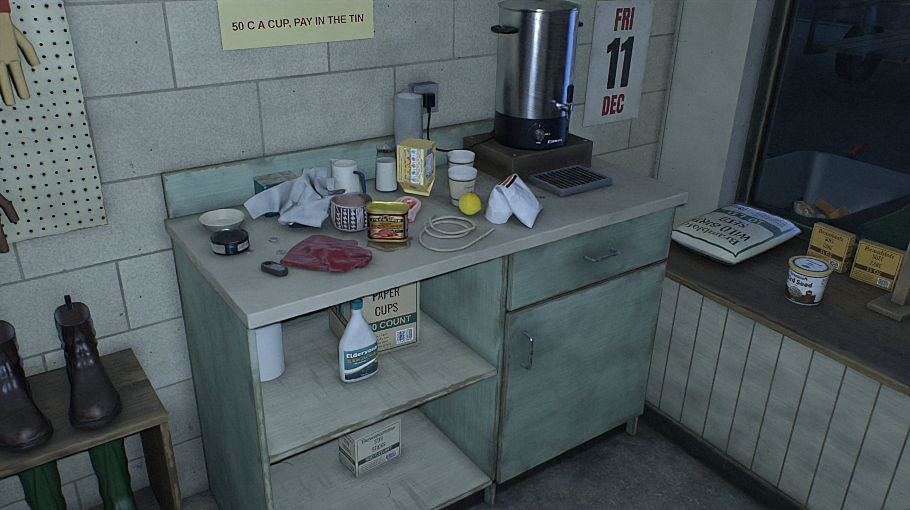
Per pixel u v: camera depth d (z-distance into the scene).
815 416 2.058
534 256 1.914
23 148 1.642
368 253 1.672
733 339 2.226
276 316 1.505
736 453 2.319
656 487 2.335
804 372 2.054
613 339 2.249
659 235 2.187
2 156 1.625
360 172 1.965
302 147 2.046
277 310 1.501
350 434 2.152
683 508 2.257
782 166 3.555
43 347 1.849
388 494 2.133
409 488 2.156
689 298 2.329
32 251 1.753
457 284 2.098
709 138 2.707
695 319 2.328
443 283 2.161
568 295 2.051
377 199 2.046
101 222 1.793
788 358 2.085
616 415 2.414
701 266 2.389
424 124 2.248
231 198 1.966
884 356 1.932
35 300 1.797
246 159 1.957
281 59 1.922
